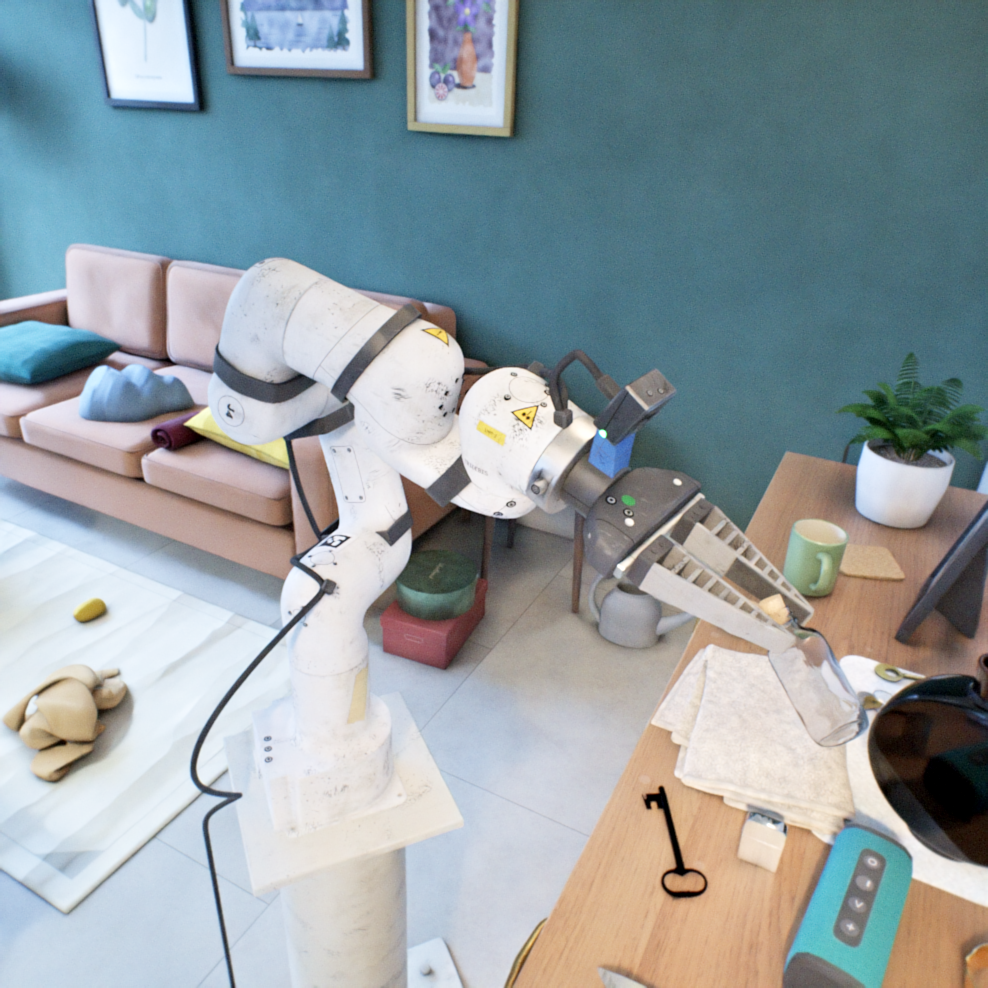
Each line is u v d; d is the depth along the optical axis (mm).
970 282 1955
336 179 2707
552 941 704
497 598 2445
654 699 2059
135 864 1570
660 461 2535
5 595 2352
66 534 2693
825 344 2167
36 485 2671
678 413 2444
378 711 868
